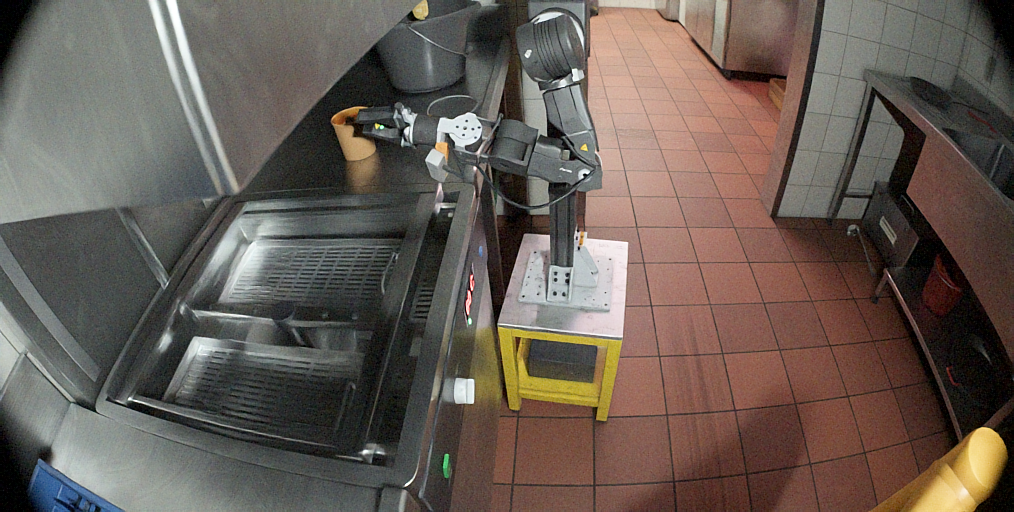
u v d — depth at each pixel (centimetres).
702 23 382.2
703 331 171.5
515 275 134.7
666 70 372.2
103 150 20.5
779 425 137.1
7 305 41.1
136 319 73.2
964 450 26.7
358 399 60.9
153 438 54.5
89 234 60.9
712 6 347.3
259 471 52.1
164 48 16.5
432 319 71.0
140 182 22.0
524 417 151.8
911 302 143.4
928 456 111.5
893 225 175.4
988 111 125.1
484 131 110.0
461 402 73.1
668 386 155.4
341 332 108.9
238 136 21.9
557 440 144.4
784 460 127.1
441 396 65.0
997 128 120.8
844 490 113.4
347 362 81.9
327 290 96.2
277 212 98.4
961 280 131.4
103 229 64.6
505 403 156.4
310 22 28.2
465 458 82.4
